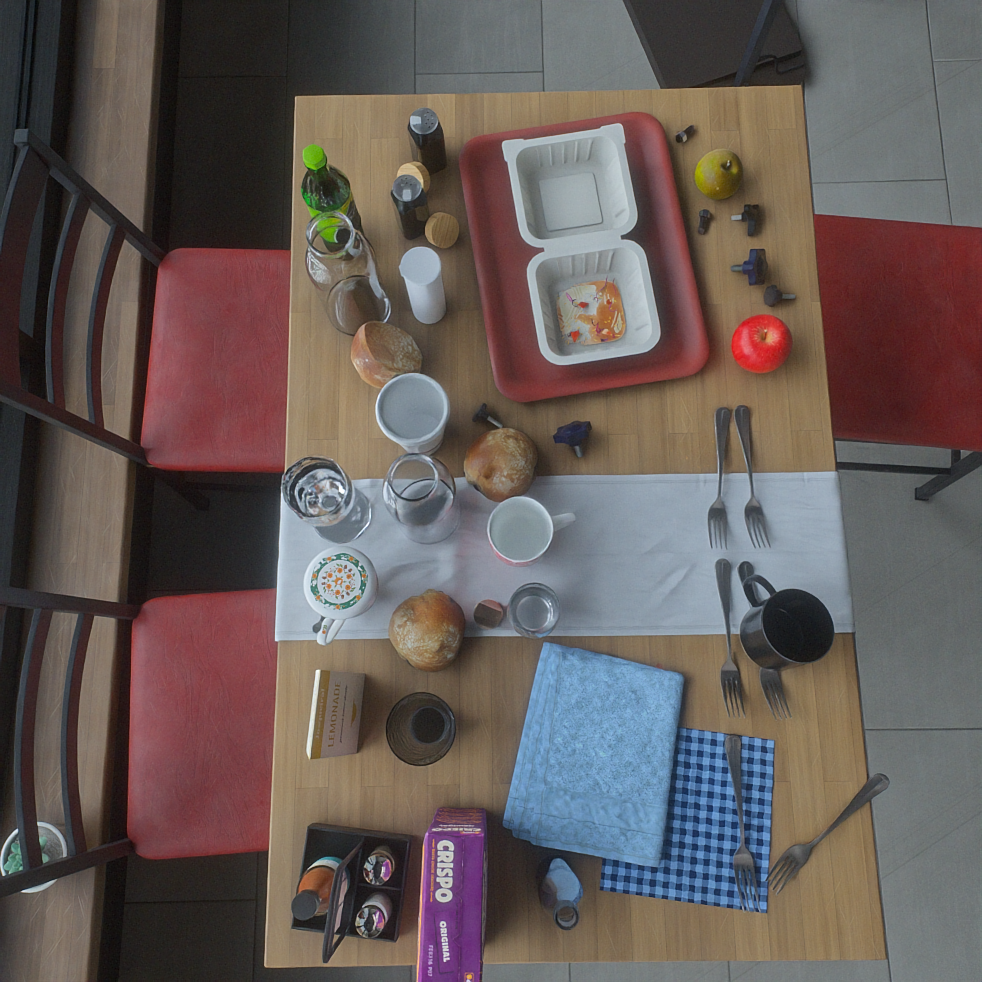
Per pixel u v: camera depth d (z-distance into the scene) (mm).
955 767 1916
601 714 1203
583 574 1258
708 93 1412
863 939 1160
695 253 1358
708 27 2240
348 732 1184
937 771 1915
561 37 2286
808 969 1838
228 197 2202
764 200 1374
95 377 1499
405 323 1338
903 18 2289
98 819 1474
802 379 1315
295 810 1197
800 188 1378
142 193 1704
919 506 2032
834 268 1650
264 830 1462
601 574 1257
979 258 1654
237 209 2195
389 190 1383
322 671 1105
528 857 1183
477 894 975
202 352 1624
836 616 1243
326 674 1116
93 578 1555
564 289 1342
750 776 1199
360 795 1200
